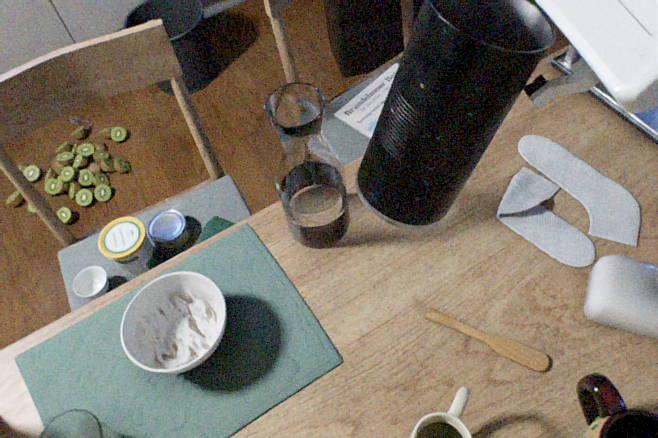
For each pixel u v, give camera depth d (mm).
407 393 705
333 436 686
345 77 2130
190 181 1928
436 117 433
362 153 1313
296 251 840
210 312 774
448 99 419
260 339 765
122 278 1191
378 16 1929
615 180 849
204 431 704
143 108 2160
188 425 710
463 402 603
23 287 1758
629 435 630
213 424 707
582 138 901
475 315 753
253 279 818
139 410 728
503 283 775
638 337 713
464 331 737
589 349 712
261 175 1909
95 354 779
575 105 942
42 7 2001
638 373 689
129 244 1102
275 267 826
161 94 2194
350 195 887
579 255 783
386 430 683
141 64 1077
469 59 392
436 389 704
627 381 685
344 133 1354
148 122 2114
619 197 828
